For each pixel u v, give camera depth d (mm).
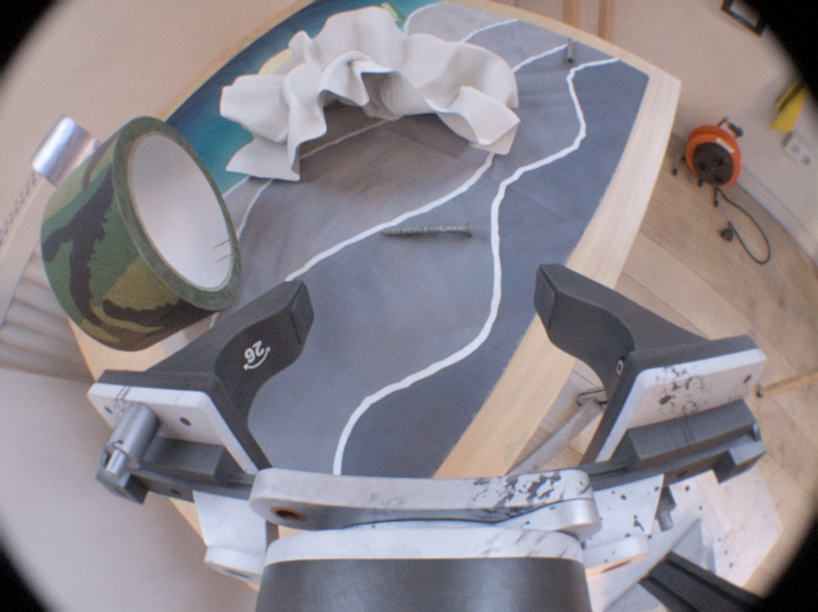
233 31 390
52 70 197
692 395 56
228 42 399
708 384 54
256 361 110
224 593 252
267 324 109
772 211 805
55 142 128
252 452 80
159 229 188
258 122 202
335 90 150
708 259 834
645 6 626
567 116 198
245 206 212
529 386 157
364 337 174
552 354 159
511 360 162
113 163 95
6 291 227
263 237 202
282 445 164
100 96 286
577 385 812
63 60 202
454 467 151
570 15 422
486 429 154
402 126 212
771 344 710
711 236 852
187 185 179
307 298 132
